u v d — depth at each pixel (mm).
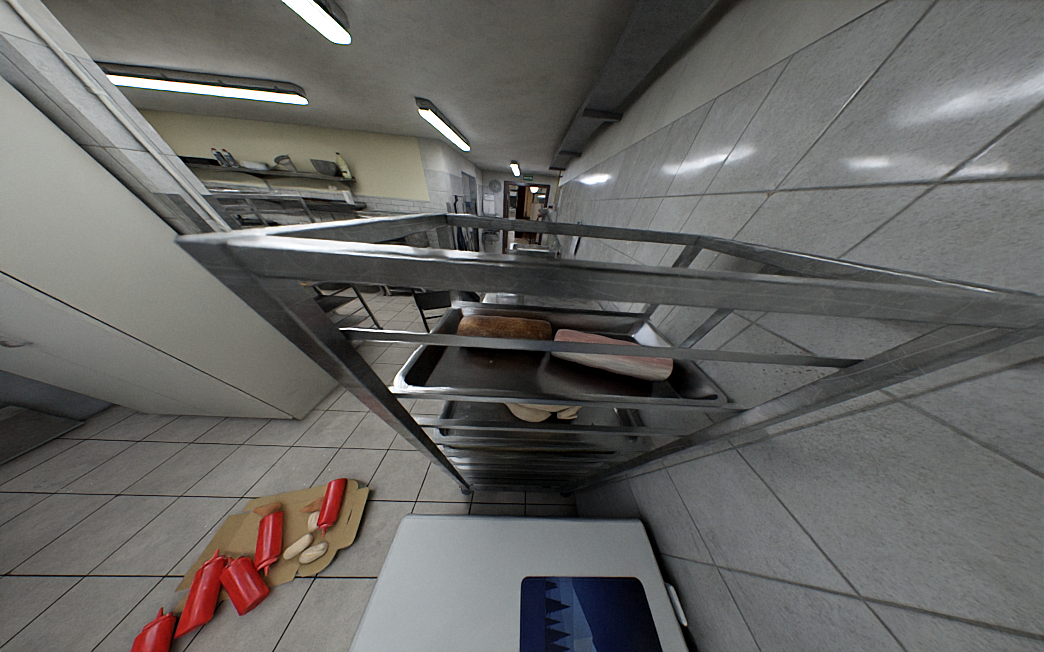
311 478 1172
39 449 1192
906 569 221
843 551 262
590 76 1000
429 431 1457
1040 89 184
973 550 191
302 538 941
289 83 1331
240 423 1405
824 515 280
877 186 265
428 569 455
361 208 2896
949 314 131
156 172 742
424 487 1176
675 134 657
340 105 1629
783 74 380
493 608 418
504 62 954
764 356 203
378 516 1057
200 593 785
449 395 280
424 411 1588
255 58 1097
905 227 242
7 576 823
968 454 197
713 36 548
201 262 111
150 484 1096
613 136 1178
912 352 179
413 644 378
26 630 731
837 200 298
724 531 399
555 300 982
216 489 1099
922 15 245
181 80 1335
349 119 1943
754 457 364
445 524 520
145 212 777
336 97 1489
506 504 1139
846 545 260
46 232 620
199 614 750
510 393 305
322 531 987
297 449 1294
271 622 781
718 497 416
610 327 569
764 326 369
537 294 124
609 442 509
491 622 404
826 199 309
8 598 782
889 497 235
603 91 893
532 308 552
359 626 393
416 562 462
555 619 412
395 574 446
